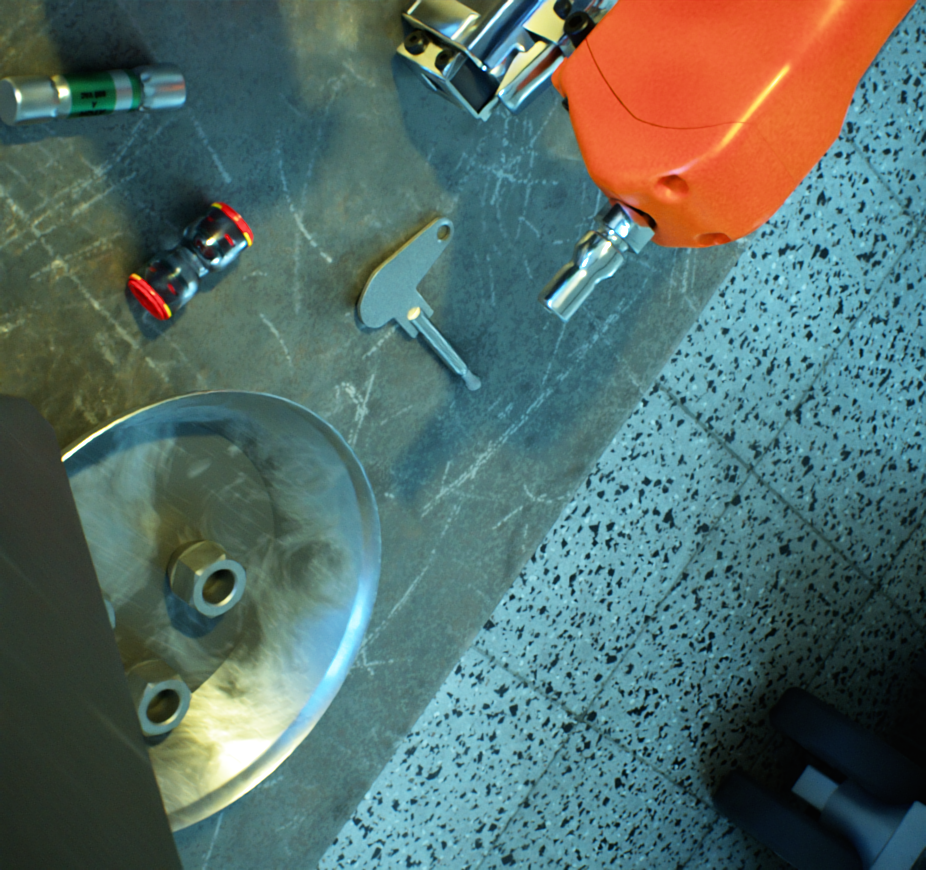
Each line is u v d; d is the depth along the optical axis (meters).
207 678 0.729
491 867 2.249
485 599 0.815
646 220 0.610
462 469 0.782
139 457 0.677
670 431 2.164
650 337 0.817
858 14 0.599
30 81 0.608
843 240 2.216
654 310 0.812
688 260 0.814
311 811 0.801
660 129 0.600
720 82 0.597
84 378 0.668
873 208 2.226
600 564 2.175
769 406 2.244
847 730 2.313
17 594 0.052
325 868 2.096
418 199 0.722
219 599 0.697
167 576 0.702
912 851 2.203
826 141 0.608
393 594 0.785
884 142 2.198
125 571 0.690
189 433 0.685
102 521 0.677
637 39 0.621
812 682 2.476
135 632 0.702
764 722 2.449
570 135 0.753
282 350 0.711
